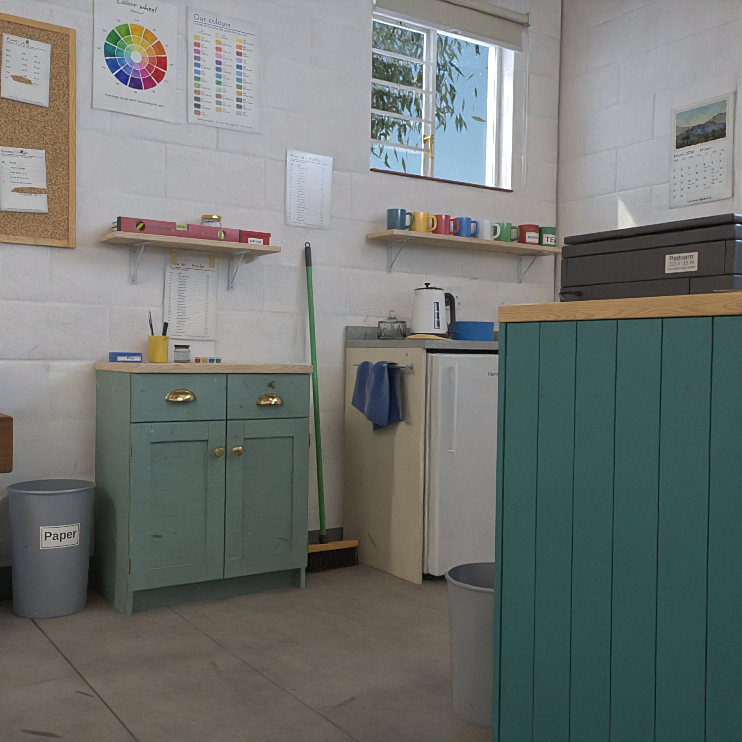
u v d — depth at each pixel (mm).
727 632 1383
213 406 2882
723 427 1388
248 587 3036
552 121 4260
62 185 2974
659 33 3797
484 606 1963
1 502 2908
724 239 1570
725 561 1386
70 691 2159
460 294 3909
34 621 2709
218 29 3281
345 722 1997
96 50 3036
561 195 4268
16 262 2911
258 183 3392
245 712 2044
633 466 1535
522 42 4134
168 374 2794
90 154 3038
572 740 1656
